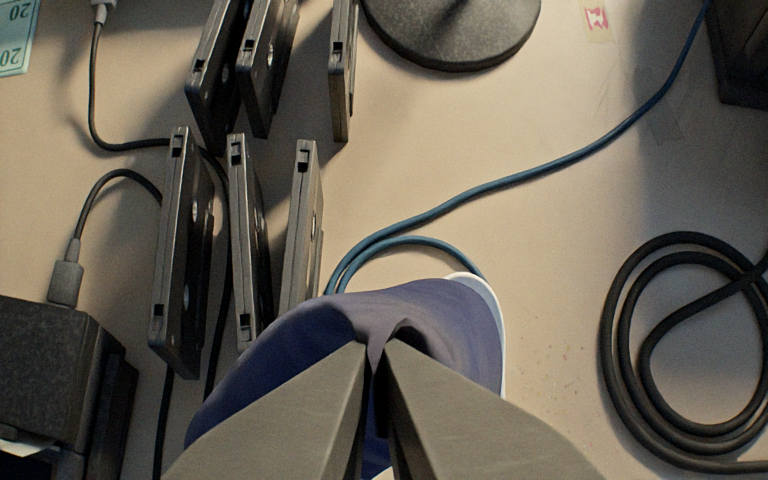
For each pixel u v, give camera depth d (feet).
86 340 0.977
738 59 1.263
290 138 1.307
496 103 1.339
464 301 0.746
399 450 0.399
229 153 1.056
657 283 1.215
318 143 1.303
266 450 0.281
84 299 1.191
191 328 1.099
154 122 1.318
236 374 0.562
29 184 1.270
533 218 1.256
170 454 1.102
